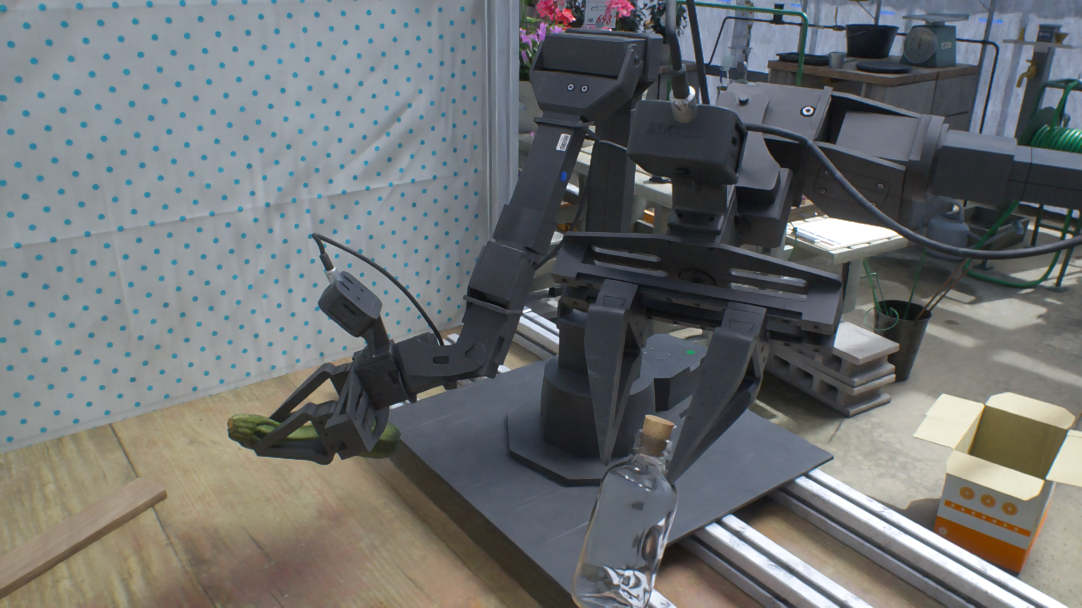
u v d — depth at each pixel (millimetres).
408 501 952
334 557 865
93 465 1009
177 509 934
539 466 925
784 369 2889
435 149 1254
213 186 1078
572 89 782
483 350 749
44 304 1005
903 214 488
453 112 1252
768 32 5505
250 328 1170
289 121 1110
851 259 2500
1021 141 3666
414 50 1184
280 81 1087
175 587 822
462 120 1266
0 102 915
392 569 850
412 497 959
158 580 831
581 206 819
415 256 1293
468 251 1349
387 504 947
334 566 853
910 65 4023
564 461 931
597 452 936
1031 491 1864
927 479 2347
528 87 2753
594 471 914
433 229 1297
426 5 1173
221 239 1106
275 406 1141
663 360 1058
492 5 1199
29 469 999
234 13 1028
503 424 1017
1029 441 2163
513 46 1231
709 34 5891
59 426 1059
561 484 907
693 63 5641
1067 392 2817
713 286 440
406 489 973
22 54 913
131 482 958
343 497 958
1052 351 3101
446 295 1351
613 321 437
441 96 1232
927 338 3189
